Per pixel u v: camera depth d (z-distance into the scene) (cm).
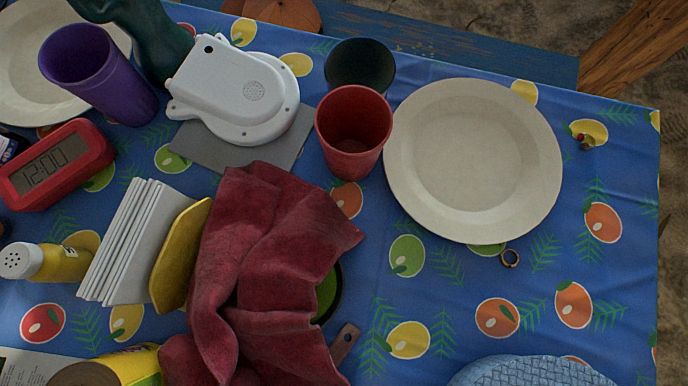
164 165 44.8
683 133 127.2
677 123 128.4
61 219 42.9
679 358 106.6
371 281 40.7
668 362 106.3
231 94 41.8
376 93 34.5
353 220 42.7
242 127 42.4
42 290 40.6
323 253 35.3
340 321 39.5
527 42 138.3
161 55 42.1
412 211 41.1
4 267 32.8
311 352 32.8
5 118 44.8
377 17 88.6
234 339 32.3
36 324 39.6
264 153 44.7
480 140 45.3
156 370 34.3
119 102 40.3
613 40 104.1
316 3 89.9
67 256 37.3
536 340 38.9
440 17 142.3
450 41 86.5
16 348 38.9
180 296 38.1
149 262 32.1
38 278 35.1
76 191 43.9
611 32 105.0
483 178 43.8
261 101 42.1
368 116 38.9
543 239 42.0
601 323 39.3
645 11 93.0
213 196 43.6
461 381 34.4
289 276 33.0
